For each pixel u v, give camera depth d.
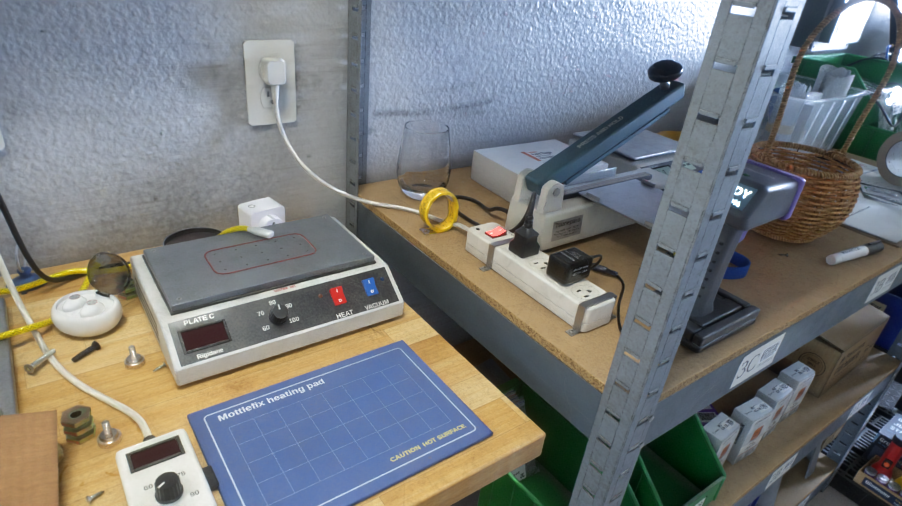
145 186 0.791
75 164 0.729
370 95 0.928
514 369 0.705
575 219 0.825
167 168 0.797
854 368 1.400
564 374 0.633
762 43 0.392
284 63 0.800
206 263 0.672
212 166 0.832
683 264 0.479
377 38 0.891
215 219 0.871
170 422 0.549
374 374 0.626
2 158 0.682
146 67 0.727
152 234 0.826
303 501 0.481
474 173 1.039
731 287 0.787
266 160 0.875
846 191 0.856
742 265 0.835
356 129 0.898
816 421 1.222
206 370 0.592
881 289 0.939
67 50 0.672
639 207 0.818
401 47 0.922
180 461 0.480
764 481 1.097
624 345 0.551
